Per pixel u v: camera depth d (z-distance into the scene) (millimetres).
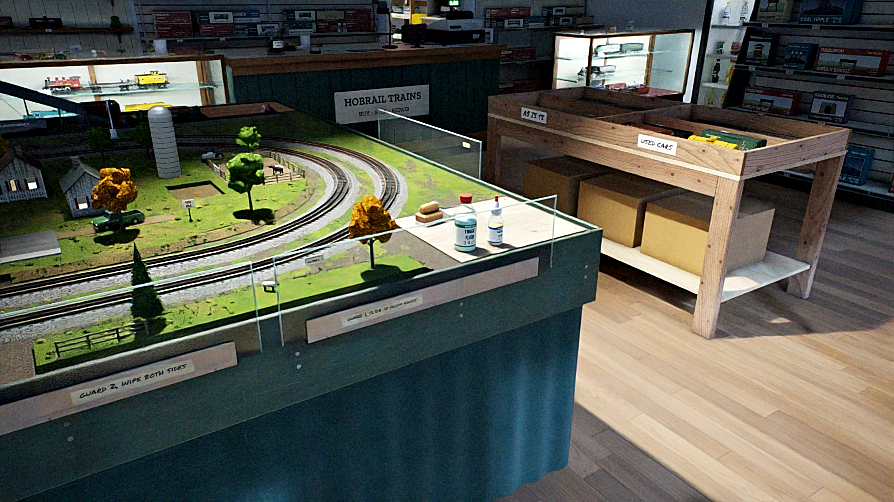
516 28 7721
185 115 2913
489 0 7736
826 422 2260
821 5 4423
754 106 4950
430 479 1678
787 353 2673
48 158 2329
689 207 3023
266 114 3123
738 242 2940
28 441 1069
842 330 2854
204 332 1178
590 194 3387
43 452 1088
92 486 1178
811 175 4688
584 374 2517
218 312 1241
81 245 1552
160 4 5881
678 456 2088
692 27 7354
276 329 1251
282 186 2010
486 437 1732
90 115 2841
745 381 2483
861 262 3545
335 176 2118
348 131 2837
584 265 1694
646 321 2916
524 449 1865
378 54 4900
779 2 4645
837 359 2635
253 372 1254
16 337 1182
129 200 1595
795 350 2695
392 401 1510
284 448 1387
